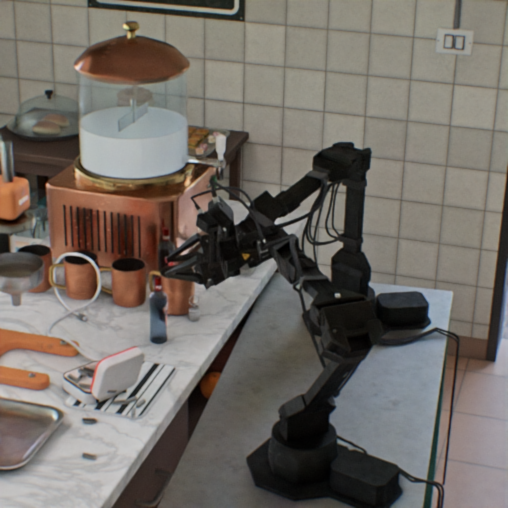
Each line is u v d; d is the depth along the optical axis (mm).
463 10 4016
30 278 2436
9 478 2183
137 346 2645
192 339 2680
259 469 2297
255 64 4305
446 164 4245
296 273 2161
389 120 4242
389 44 4135
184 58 2916
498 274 4351
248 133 4387
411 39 4105
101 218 2922
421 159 4264
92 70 2825
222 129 4342
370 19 4119
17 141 4241
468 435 4031
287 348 2756
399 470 2229
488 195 4245
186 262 2261
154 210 2866
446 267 4400
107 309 2805
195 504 2207
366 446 2393
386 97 4212
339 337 1991
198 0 4268
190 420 3143
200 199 3031
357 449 2383
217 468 2313
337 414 2501
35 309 2798
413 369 2680
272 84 4316
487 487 3761
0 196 2368
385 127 4257
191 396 3253
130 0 4343
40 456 2249
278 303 2965
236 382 2611
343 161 2641
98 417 2377
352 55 4188
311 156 4382
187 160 2964
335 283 2847
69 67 4526
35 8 4470
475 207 4276
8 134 4308
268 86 4324
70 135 4252
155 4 4321
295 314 2913
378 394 2578
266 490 2251
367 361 2708
